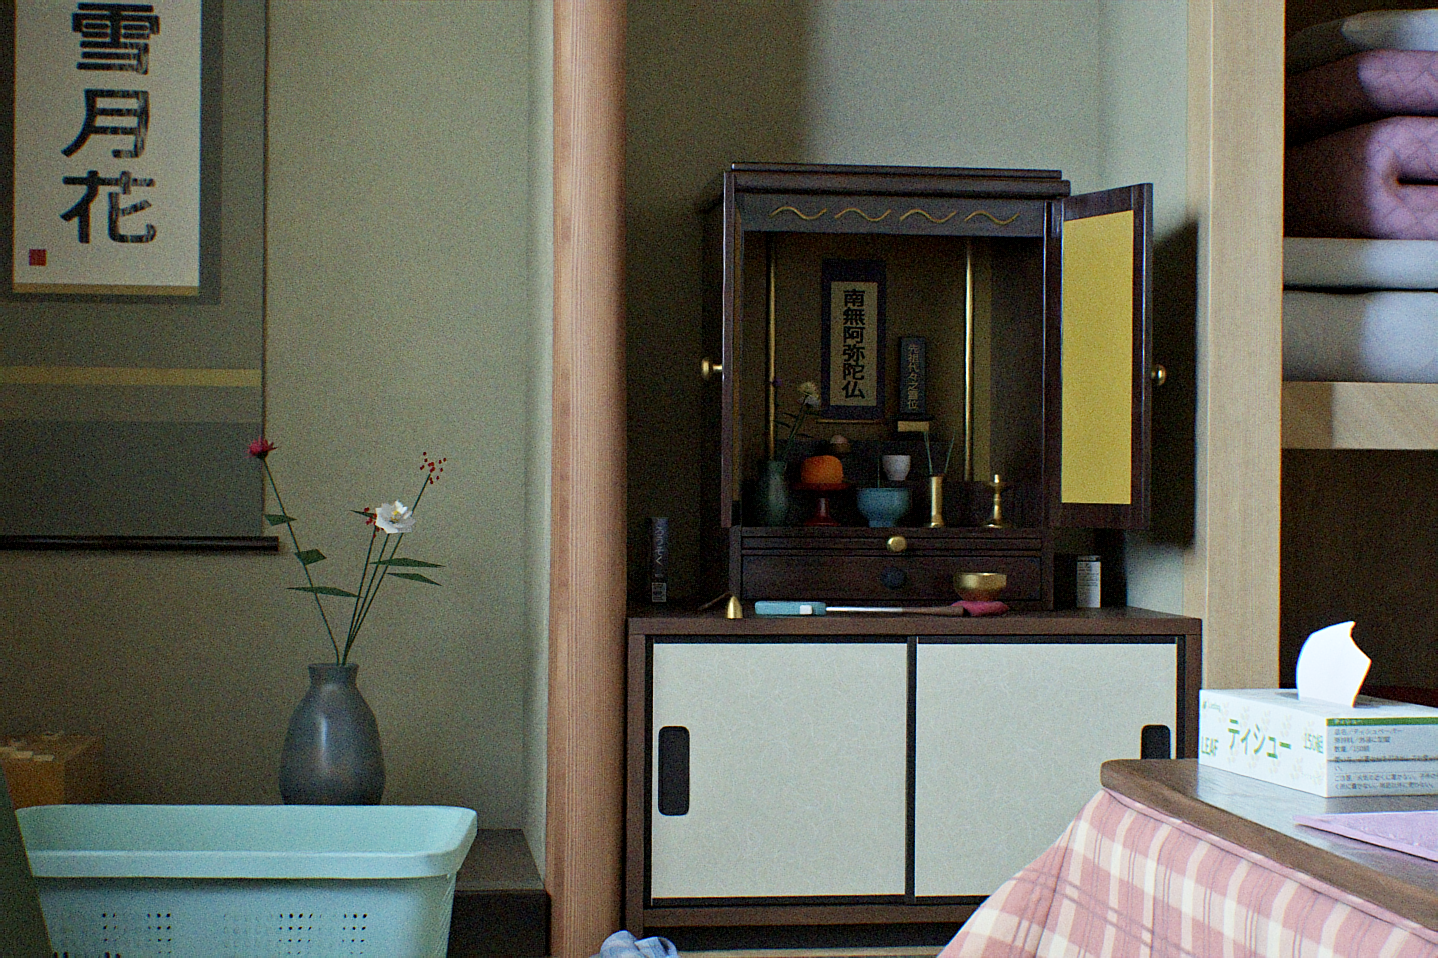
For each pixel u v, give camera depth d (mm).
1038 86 3961
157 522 3814
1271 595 3443
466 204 3889
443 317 3885
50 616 3806
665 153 3881
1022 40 3957
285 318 3852
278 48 3850
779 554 3553
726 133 3894
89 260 3800
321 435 3860
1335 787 1902
